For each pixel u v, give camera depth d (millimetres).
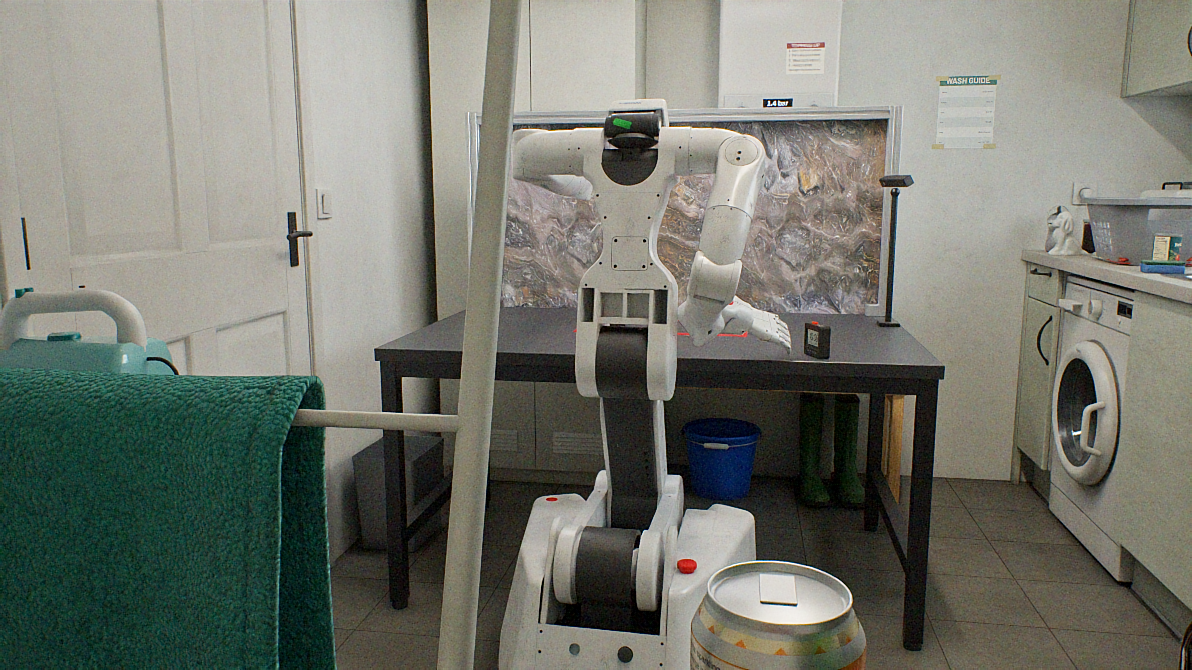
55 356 1228
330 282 2706
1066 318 3048
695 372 2214
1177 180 3267
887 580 2639
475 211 364
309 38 2542
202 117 2073
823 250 2936
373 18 2970
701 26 3441
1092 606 2480
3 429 362
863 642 331
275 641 355
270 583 351
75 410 362
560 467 3443
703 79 3472
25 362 1243
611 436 1992
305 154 2511
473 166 3043
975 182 3376
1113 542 2635
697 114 2902
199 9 2047
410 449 3055
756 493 3385
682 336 2516
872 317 2878
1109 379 2634
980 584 2614
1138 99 3244
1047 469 3170
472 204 3075
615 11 3133
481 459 346
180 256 1989
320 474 382
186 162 2002
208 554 357
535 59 3204
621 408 1943
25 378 377
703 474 3304
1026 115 3311
